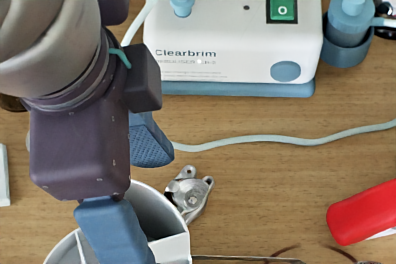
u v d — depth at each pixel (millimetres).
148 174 736
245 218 716
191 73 731
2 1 276
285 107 768
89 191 453
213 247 704
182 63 716
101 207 469
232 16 696
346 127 758
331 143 750
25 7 310
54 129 438
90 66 414
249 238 708
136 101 464
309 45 689
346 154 745
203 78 739
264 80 739
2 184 717
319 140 743
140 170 738
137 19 639
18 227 713
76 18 368
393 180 674
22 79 375
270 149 747
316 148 748
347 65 751
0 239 708
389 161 741
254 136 745
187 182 715
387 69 787
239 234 709
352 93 775
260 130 757
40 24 330
